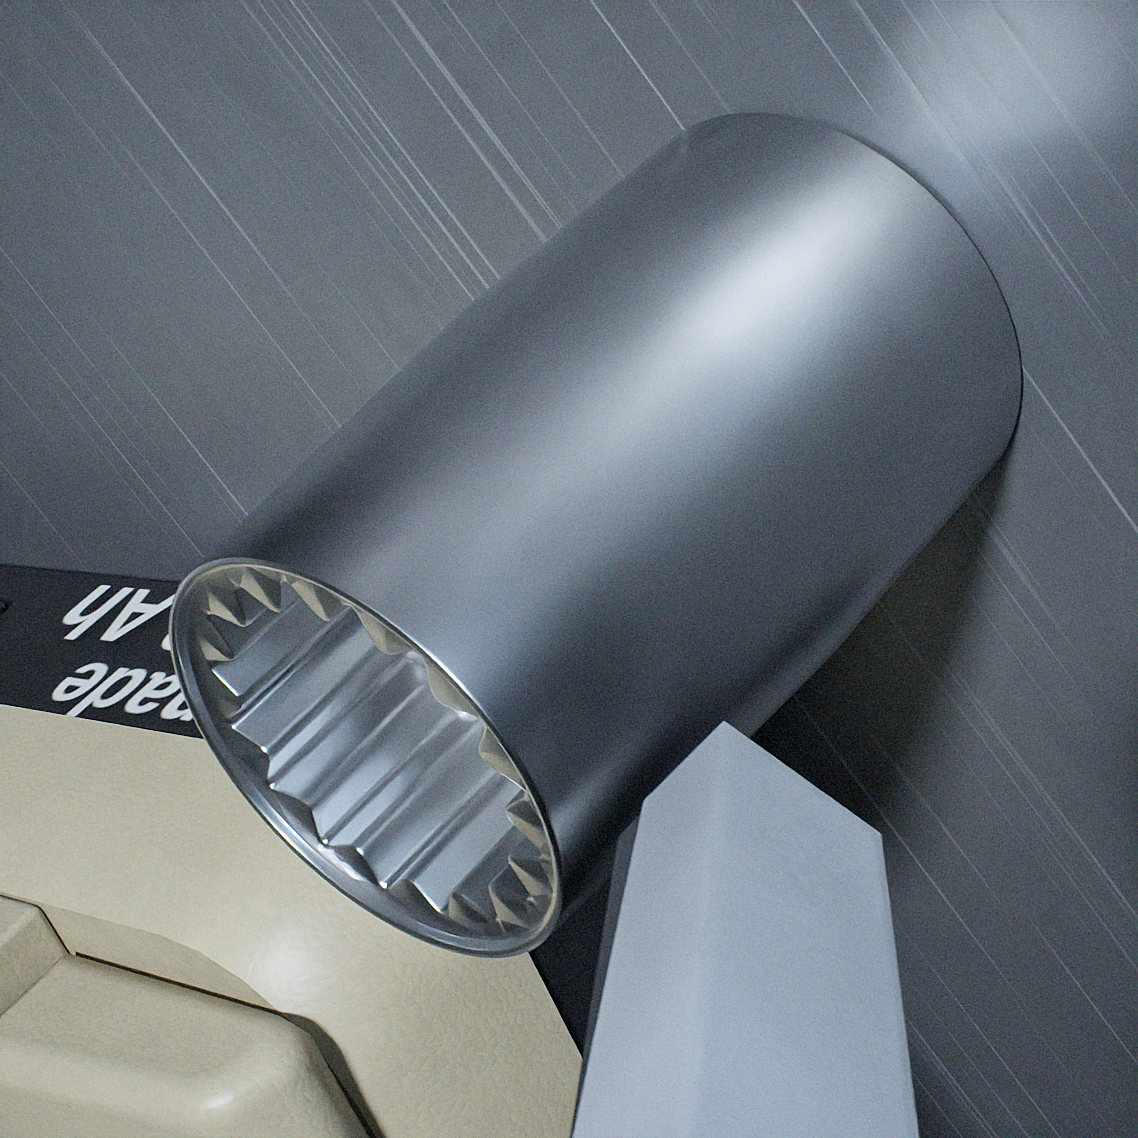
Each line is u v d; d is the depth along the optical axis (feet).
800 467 0.436
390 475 0.415
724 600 0.424
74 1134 0.593
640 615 0.412
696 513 0.422
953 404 0.467
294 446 0.674
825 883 0.266
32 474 0.781
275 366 0.655
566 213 0.545
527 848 0.419
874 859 0.279
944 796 0.587
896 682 0.572
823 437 0.440
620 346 0.433
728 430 0.430
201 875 0.591
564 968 0.610
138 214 0.652
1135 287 0.457
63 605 0.756
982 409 0.477
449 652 0.393
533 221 0.553
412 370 0.447
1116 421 0.480
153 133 0.625
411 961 0.576
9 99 0.657
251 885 0.581
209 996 0.588
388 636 0.401
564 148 0.532
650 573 0.414
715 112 0.497
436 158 0.561
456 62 0.537
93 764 0.654
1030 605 0.528
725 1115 0.218
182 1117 0.556
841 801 0.614
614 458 0.419
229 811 0.603
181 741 0.644
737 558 0.426
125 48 0.611
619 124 0.517
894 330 0.456
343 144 0.579
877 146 0.476
